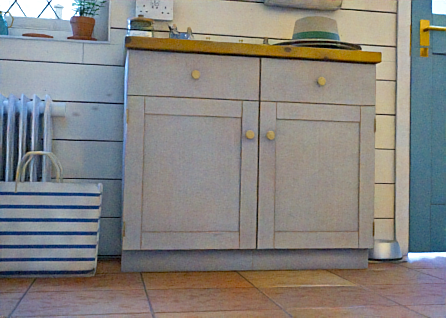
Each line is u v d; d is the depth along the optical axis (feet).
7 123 7.637
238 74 7.755
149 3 8.851
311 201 7.932
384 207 9.659
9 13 8.782
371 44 9.699
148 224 7.483
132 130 7.454
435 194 9.893
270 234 7.779
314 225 7.930
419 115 9.833
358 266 8.224
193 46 7.562
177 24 9.054
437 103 9.950
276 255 7.989
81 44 8.753
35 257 7.094
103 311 5.463
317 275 7.618
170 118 7.579
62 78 8.684
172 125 7.582
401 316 5.496
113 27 8.871
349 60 8.001
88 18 8.820
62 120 8.666
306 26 8.443
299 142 7.922
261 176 7.778
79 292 6.285
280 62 7.877
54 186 7.161
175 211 7.557
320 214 7.952
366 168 8.082
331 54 7.941
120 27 8.877
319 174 7.966
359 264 8.228
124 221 7.401
